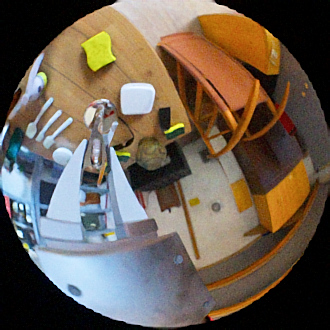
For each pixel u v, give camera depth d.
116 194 0.072
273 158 0.985
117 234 0.060
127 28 0.084
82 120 0.295
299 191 0.553
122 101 0.280
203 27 0.298
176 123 0.506
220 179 1.821
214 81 0.399
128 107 0.307
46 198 0.433
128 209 0.070
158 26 0.312
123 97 0.268
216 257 1.321
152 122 0.452
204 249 1.500
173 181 2.076
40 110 0.134
